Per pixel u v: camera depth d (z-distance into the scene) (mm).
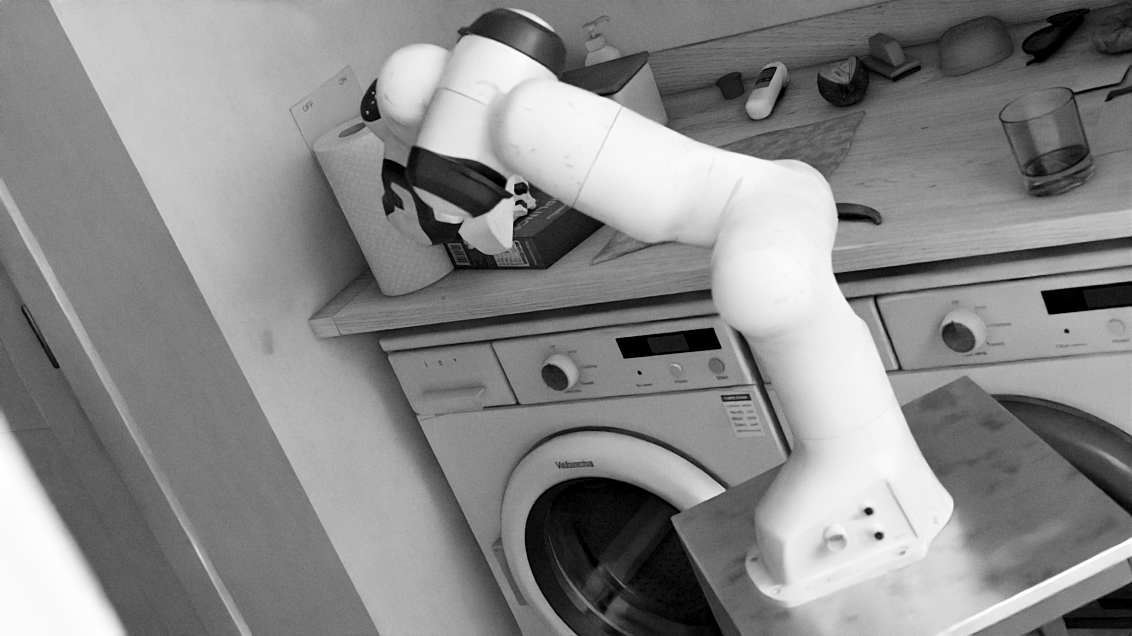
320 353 2939
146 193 2724
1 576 417
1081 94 2497
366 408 3002
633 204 1953
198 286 2771
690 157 1960
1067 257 2278
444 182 2025
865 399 2014
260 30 2906
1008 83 2634
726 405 2661
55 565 433
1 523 424
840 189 2537
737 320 1912
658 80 3192
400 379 2957
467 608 3132
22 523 428
